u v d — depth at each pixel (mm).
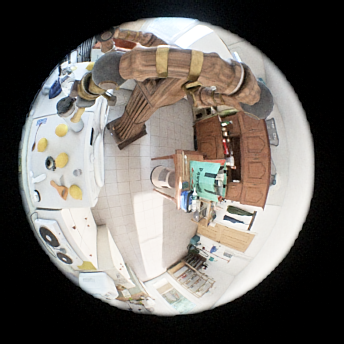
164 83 300
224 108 1482
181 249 2219
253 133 1063
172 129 1832
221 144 1615
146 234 1462
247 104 95
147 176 1505
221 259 1547
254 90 50
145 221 1465
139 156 1411
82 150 340
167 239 1809
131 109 633
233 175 1663
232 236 1550
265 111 71
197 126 2082
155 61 55
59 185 237
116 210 1157
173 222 1909
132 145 1330
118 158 1202
